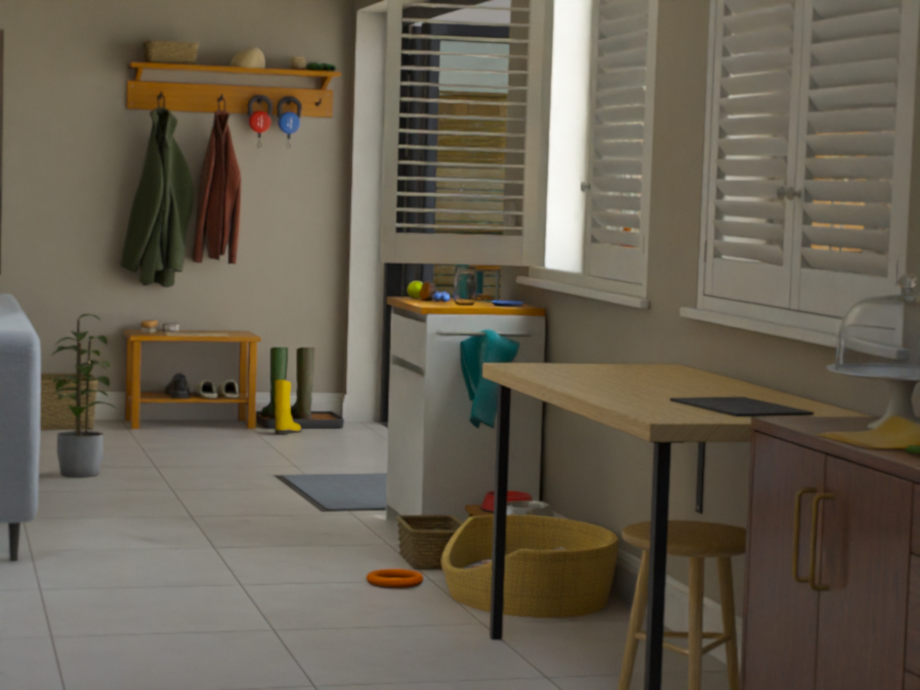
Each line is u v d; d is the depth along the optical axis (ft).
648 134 19.092
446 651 17.062
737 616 16.767
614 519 19.892
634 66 19.724
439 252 22.396
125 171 31.883
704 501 17.574
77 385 26.217
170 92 31.893
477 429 21.899
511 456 22.032
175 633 17.408
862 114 14.671
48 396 30.585
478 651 17.100
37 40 31.336
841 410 14.582
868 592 11.238
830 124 15.293
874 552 11.171
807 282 15.586
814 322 15.417
